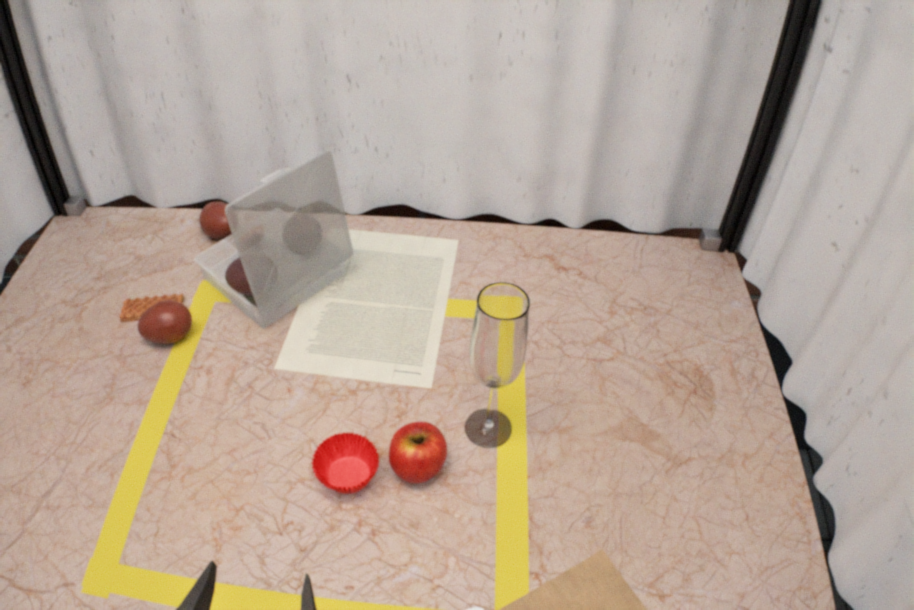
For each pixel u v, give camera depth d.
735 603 0.635
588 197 1.034
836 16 0.713
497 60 0.893
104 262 0.985
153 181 1.045
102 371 0.831
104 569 0.637
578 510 0.718
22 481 0.702
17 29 0.851
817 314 0.812
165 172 1.039
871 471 0.638
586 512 0.716
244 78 0.930
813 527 0.695
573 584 0.654
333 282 0.963
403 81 0.933
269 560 0.663
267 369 0.846
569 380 0.848
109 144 1.031
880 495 0.596
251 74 0.928
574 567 0.668
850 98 0.681
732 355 0.885
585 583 0.655
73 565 0.636
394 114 0.976
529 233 1.056
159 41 0.879
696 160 0.984
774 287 0.893
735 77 0.876
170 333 0.836
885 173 0.645
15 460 0.722
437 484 0.738
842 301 0.700
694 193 1.031
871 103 0.638
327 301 0.935
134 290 0.941
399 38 0.885
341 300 0.937
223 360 0.853
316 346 0.876
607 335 0.905
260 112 0.976
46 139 0.972
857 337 0.696
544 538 0.693
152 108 0.953
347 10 0.835
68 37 0.872
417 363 0.861
